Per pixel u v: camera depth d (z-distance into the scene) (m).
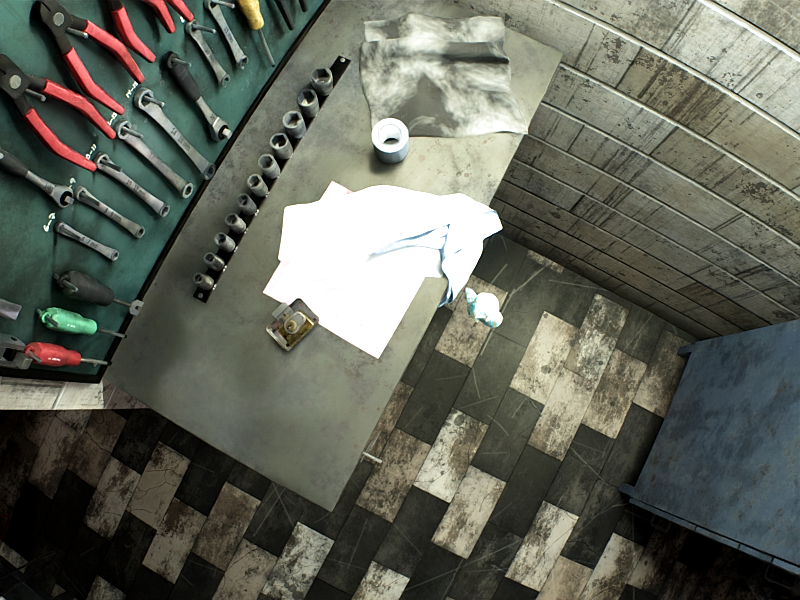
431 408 1.796
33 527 1.712
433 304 0.787
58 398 0.677
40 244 0.502
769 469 1.029
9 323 0.502
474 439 1.780
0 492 1.730
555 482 1.755
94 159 0.521
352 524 1.733
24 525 1.712
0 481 1.737
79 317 0.592
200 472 1.757
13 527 1.709
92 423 1.780
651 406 1.796
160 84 0.566
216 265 0.768
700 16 0.656
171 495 1.743
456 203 0.789
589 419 1.790
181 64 0.541
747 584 1.523
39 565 1.688
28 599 1.545
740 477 1.121
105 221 0.593
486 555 1.716
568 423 1.788
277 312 0.776
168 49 0.546
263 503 1.742
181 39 0.558
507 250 1.885
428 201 0.806
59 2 0.377
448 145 0.828
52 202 0.493
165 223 0.723
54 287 0.554
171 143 0.646
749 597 1.674
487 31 0.862
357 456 0.752
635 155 1.060
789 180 0.854
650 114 0.917
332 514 1.738
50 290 0.549
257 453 0.752
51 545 1.702
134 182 0.600
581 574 1.702
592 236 1.529
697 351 1.663
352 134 0.831
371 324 0.782
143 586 1.686
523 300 1.856
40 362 0.524
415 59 0.846
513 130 0.829
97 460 1.759
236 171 0.821
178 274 0.794
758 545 0.935
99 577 1.687
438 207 0.792
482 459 1.769
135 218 0.649
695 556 1.706
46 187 0.462
